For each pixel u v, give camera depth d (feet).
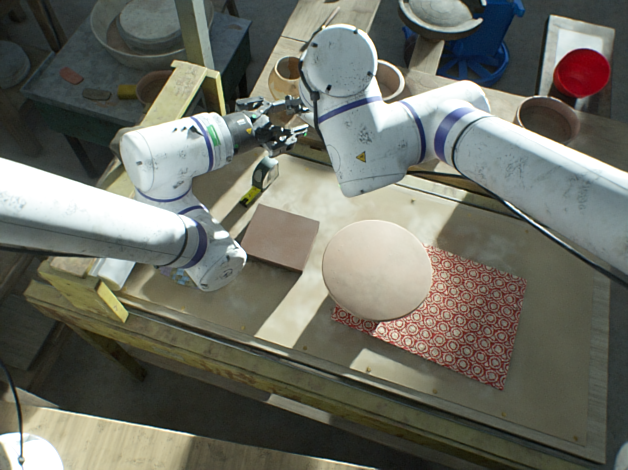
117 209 2.093
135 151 2.584
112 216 2.053
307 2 5.618
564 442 3.352
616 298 6.800
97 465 3.162
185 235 2.539
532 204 1.864
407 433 3.501
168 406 5.930
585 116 4.932
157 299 3.730
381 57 8.892
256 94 4.928
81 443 3.219
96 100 5.895
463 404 3.440
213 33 6.515
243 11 9.353
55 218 1.793
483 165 2.070
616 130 4.857
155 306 3.710
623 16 9.634
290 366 3.554
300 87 2.623
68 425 3.268
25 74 7.247
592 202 1.642
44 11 6.913
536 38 9.262
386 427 3.556
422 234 4.076
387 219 4.133
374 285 3.556
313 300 3.767
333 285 3.545
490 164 2.033
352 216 4.136
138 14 6.210
